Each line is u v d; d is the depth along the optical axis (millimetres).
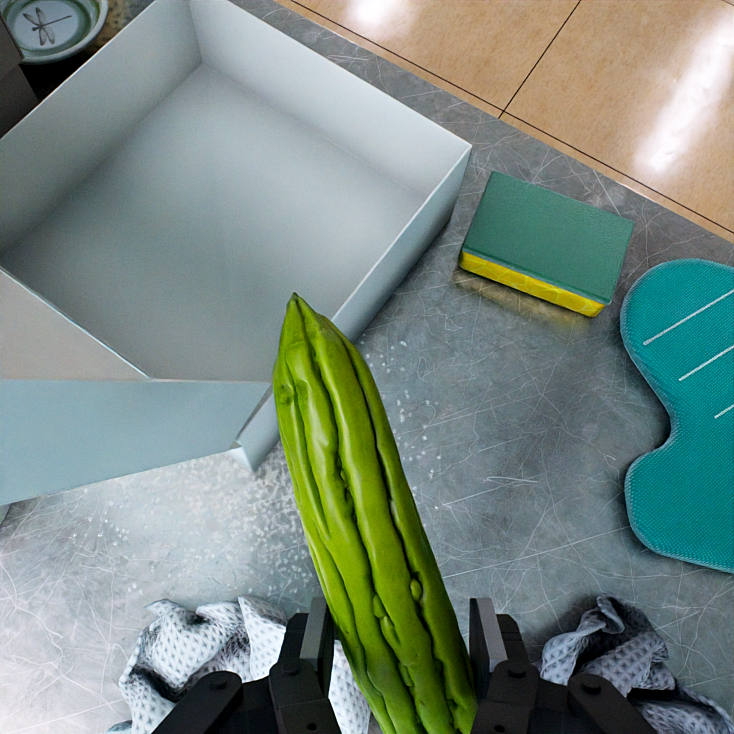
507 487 437
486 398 457
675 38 1741
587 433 452
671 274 469
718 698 401
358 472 204
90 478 220
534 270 456
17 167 436
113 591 404
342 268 480
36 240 476
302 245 485
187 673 368
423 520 428
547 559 423
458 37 1705
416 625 208
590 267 459
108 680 388
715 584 423
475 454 444
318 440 203
